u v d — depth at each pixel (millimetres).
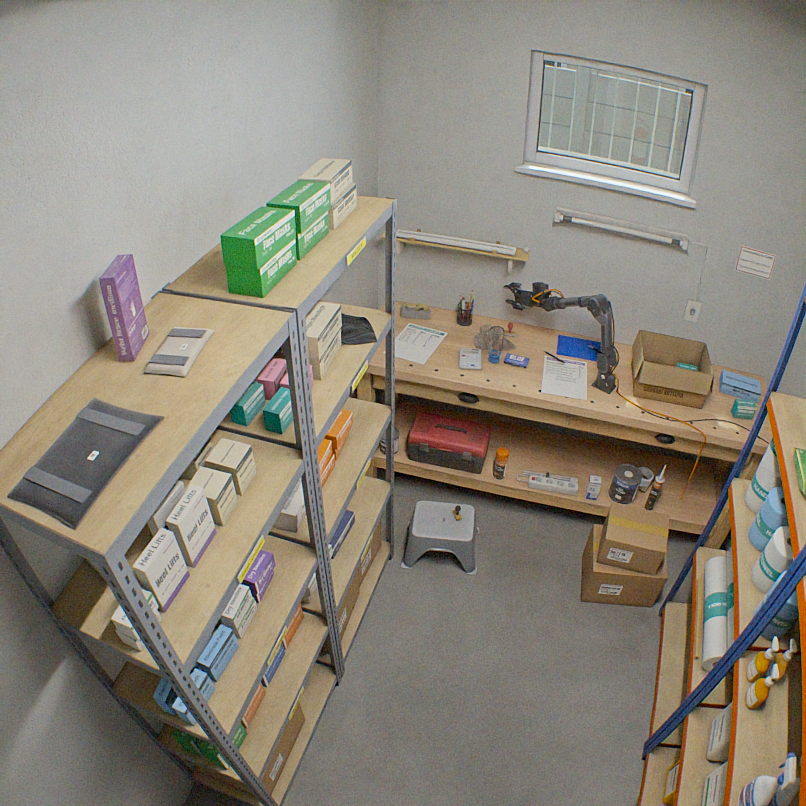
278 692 2016
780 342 2809
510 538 3267
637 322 3036
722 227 2582
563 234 2884
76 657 1378
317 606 2317
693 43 2106
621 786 2151
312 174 1751
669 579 3022
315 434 1743
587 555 3007
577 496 3169
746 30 1968
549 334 3172
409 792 2184
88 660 1377
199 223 1639
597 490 3101
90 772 1427
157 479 1027
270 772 2007
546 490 3203
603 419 2728
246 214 1879
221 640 1606
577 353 3044
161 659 1111
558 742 2352
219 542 1466
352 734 2396
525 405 2883
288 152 2037
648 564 2711
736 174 2402
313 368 1945
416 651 2738
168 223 1498
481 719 2460
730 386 2791
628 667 2631
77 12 928
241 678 1616
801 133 2153
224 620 1667
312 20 1904
